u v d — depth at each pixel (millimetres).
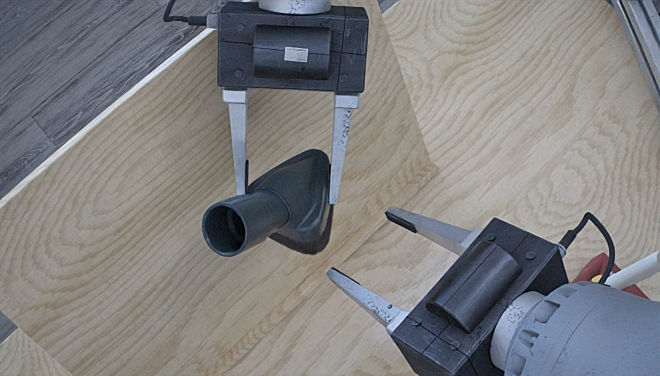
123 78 1842
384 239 866
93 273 642
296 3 541
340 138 602
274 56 540
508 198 893
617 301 406
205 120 652
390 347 827
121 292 671
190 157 658
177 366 760
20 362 790
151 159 632
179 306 726
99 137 589
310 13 547
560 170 909
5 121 1784
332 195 624
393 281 851
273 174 602
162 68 603
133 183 630
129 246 656
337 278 568
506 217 885
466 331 459
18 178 1740
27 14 1883
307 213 608
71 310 642
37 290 610
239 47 555
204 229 548
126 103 592
